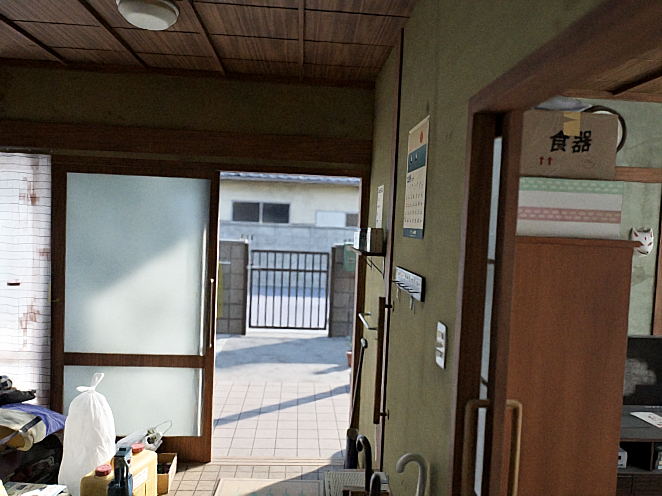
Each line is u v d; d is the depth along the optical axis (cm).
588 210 136.4
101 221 285.1
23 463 260.6
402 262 191.9
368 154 288.9
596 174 138.9
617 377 137.0
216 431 339.8
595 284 135.2
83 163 279.4
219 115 283.8
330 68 266.1
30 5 200.7
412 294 167.9
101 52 255.8
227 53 249.0
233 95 283.7
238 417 365.3
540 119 136.1
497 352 113.8
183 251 289.2
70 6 200.0
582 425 137.1
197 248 289.7
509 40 98.8
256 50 242.7
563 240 132.7
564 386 136.1
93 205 284.3
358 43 227.4
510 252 112.7
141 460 231.3
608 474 138.4
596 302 135.5
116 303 288.1
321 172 288.9
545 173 137.3
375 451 227.7
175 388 293.0
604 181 136.4
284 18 202.8
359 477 206.0
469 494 117.9
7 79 274.8
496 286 115.7
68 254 284.8
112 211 285.2
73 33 230.2
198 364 292.2
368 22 203.3
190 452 294.3
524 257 133.4
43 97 276.6
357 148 288.3
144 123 281.1
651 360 269.9
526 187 134.8
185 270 289.9
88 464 234.2
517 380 135.1
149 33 226.1
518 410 117.3
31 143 275.5
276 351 553.6
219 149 282.8
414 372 165.9
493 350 116.0
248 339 603.3
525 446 136.2
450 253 131.7
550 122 136.4
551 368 135.6
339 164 290.0
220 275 623.6
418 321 163.2
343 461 304.2
